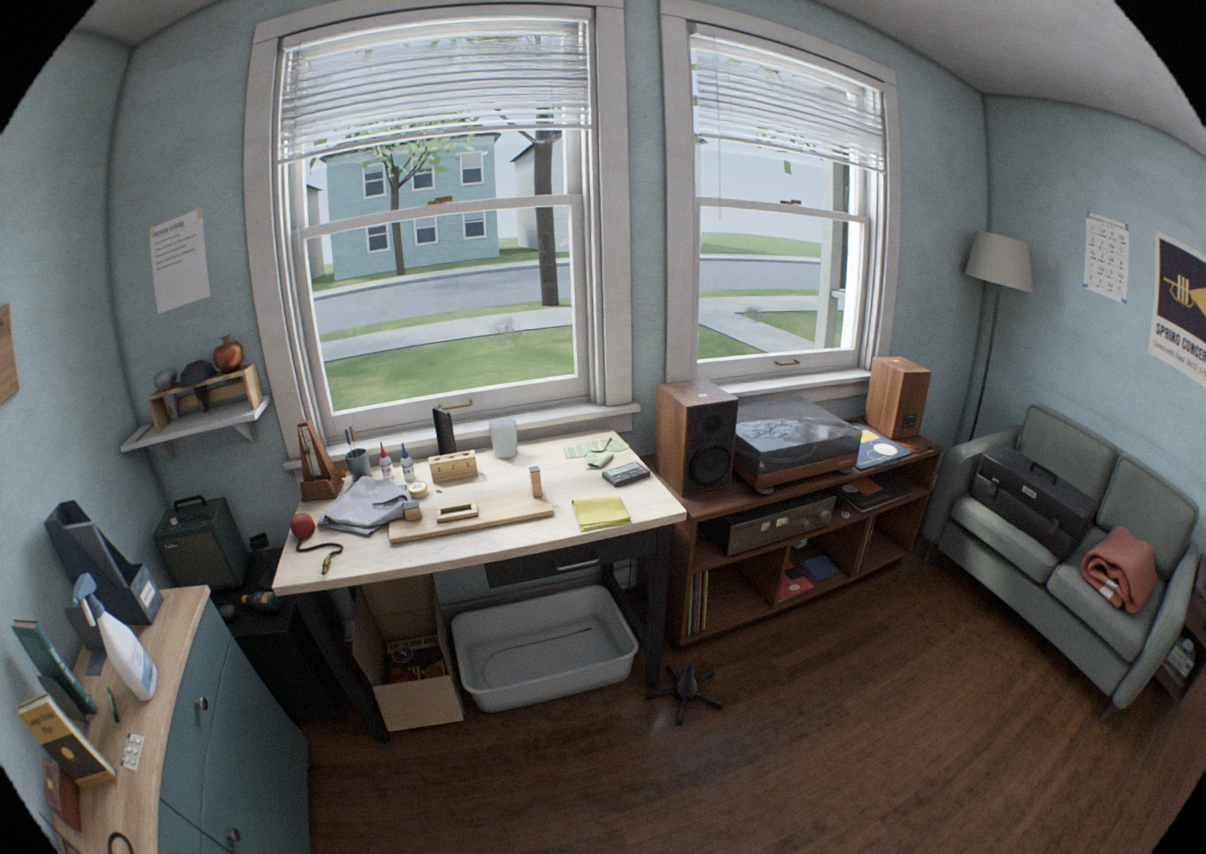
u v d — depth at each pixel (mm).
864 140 1493
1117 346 1320
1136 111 540
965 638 1534
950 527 1787
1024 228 1695
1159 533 974
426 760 1253
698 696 1470
